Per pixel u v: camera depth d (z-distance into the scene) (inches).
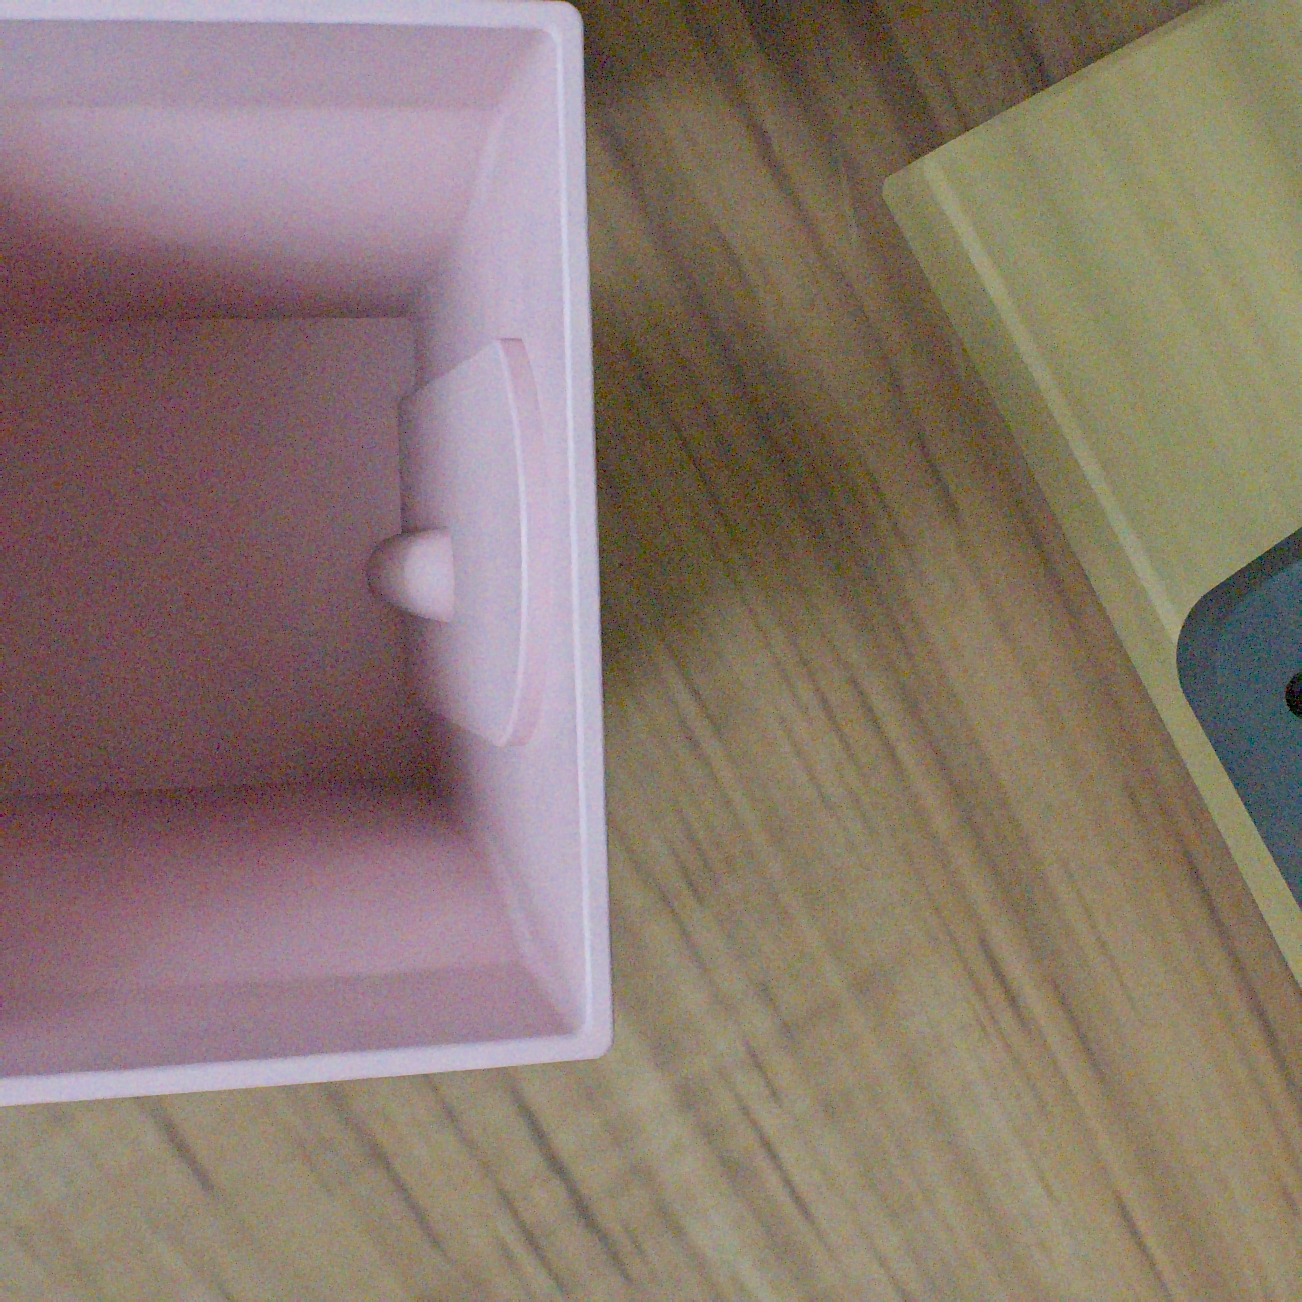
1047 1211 9.59
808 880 9.17
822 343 9.04
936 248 8.78
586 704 4.84
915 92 9.08
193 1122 8.53
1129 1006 9.63
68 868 6.16
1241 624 8.44
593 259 8.75
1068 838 9.49
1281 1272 9.96
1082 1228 9.64
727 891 9.08
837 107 8.99
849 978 9.25
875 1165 9.34
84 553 7.82
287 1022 5.04
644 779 8.95
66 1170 8.40
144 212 5.86
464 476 6.12
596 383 8.79
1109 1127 9.65
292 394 7.99
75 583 7.82
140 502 7.86
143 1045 4.83
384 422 8.09
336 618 8.09
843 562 9.12
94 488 7.81
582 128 4.75
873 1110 9.32
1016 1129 9.52
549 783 5.27
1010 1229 9.54
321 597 8.07
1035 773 9.43
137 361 7.83
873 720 9.21
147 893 5.94
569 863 5.03
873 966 9.28
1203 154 8.70
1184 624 8.79
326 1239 8.70
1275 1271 9.95
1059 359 8.58
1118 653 9.50
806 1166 9.25
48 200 5.70
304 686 8.07
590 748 4.85
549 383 5.01
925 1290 9.45
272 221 6.04
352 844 6.49
